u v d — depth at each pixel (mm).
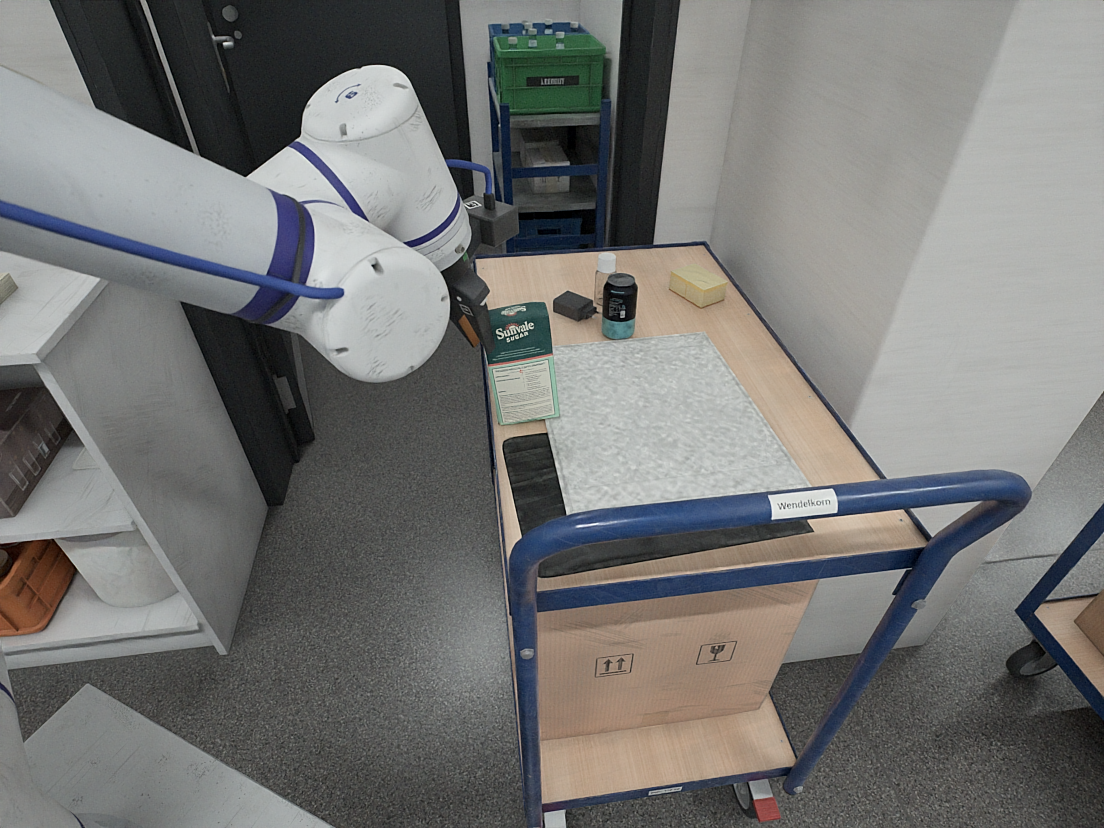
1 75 287
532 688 763
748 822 1268
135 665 1529
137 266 342
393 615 1634
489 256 1332
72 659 1529
